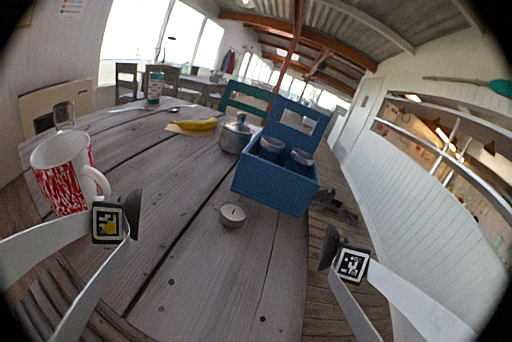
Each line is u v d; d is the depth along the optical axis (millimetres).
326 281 940
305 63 6380
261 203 276
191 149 355
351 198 2105
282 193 257
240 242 202
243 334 107
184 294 125
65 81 722
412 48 1137
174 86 1204
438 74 792
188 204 227
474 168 1520
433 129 2890
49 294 112
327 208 1710
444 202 688
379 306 768
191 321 104
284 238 229
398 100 1575
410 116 2947
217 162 344
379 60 2155
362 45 2033
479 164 1296
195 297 126
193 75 2139
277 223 251
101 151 240
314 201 1746
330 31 2137
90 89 954
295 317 132
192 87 1655
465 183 1787
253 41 5123
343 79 6137
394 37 1180
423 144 1109
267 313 131
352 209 1862
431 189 868
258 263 183
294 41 2532
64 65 632
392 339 488
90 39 747
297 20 1811
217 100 2346
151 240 160
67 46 542
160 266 147
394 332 529
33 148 141
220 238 198
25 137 407
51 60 455
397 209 1247
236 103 1040
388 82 1888
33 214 421
